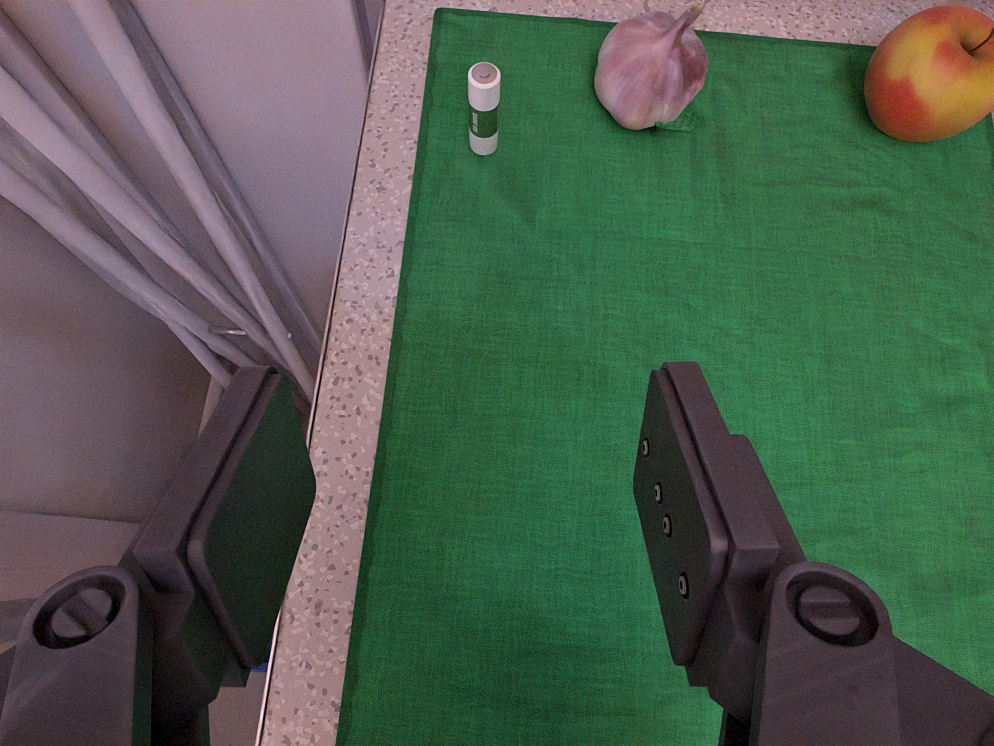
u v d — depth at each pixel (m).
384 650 0.251
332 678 0.249
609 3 0.351
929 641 0.256
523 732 0.243
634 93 0.295
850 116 0.331
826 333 0.295
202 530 0.076
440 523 0.266
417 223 0.307
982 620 0.259
